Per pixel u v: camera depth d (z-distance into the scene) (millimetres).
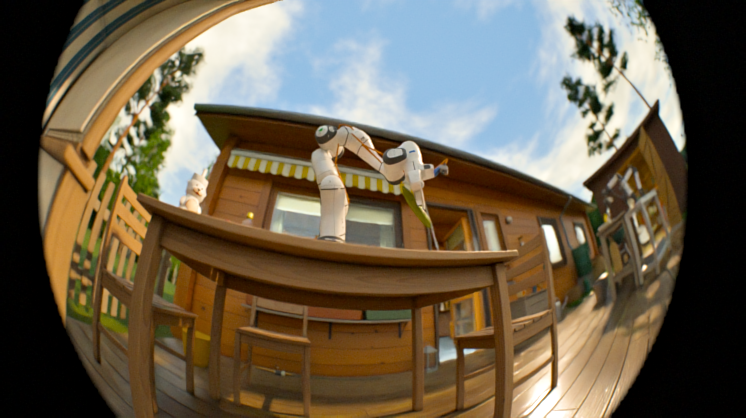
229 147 2452
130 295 322
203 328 1367
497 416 305
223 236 438
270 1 545
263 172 2351
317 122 2372
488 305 2252
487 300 2301
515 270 1001
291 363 1499
